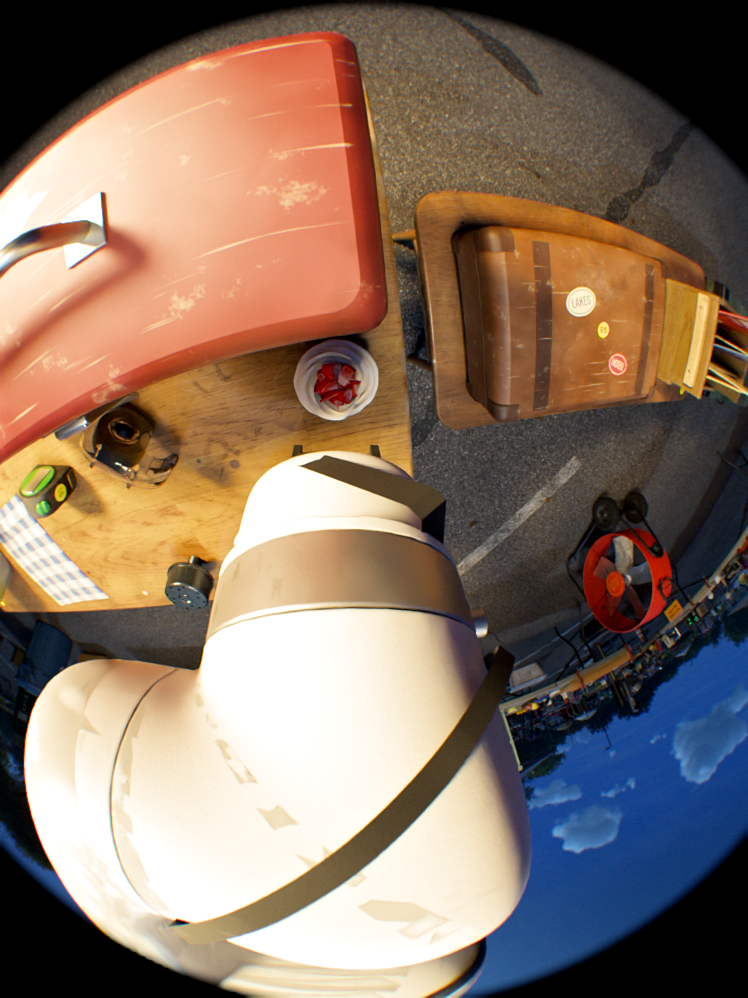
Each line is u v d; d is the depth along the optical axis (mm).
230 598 63
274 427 284
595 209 573
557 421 1210
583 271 319
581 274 323
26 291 52
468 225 380
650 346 404
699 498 1985
